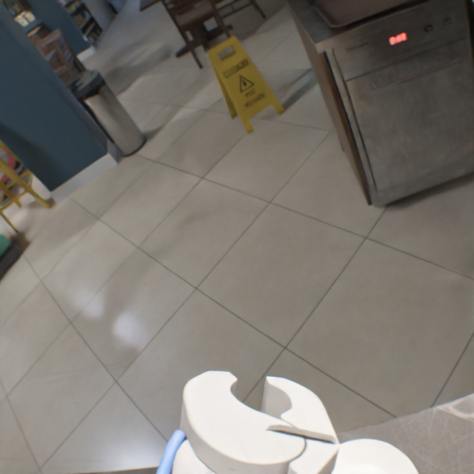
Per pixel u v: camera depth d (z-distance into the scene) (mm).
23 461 1721
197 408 179
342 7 1290
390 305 1511
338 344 1503
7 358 2283
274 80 3043
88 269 2494
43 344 2221
